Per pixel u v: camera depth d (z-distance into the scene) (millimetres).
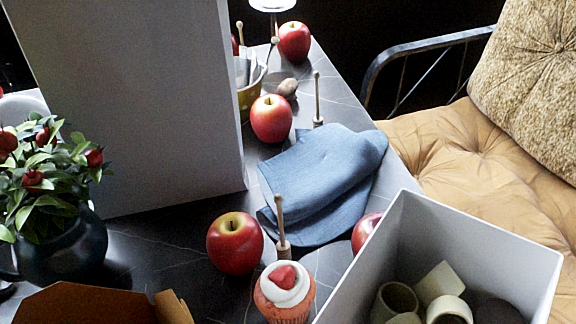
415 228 515
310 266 652
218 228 605
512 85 1231
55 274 562
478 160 1243
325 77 992
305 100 931
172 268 644
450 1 1751
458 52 1918
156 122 642
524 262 463
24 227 523
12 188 476
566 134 1115
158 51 587
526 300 489
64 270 565
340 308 428
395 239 530
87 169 549
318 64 1028
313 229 695
